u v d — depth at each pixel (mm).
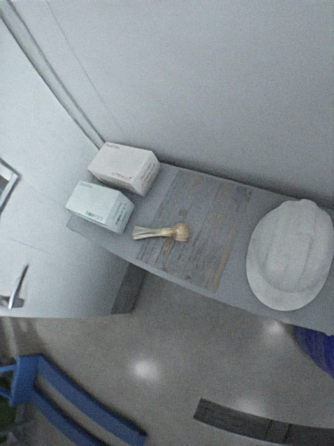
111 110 531
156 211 590
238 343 1241
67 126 593
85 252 835
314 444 874
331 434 903
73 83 445
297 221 420
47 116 495
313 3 187
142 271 1412
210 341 1249
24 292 503
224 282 501
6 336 1102
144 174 577
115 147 598
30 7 202
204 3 222
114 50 328
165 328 1284
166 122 520
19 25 233
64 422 789
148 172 593
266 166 566
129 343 1223
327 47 237
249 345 1233
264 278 478
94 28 276
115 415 919
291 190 633
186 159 670
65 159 629
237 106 405
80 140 675
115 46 318
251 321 1305
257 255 467
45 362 1006
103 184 641
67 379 994
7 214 426
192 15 244
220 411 1128
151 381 1107
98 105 521
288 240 404
